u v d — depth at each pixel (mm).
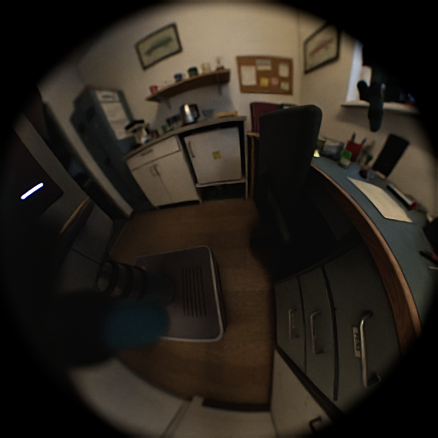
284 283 411
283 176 241
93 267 98
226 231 998
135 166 840
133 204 1403
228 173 954
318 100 309
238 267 765
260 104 542
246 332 457
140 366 270
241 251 845
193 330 333
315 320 155
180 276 519
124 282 226
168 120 795
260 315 513
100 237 130
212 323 349
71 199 77
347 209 108
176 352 392
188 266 551
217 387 208
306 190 254
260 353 342
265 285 637
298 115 103
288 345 222
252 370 270
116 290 193
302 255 697
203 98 660
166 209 1414
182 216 1246
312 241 351
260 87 501
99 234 129
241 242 897
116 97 375
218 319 359
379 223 55
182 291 463
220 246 910
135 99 531
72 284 55
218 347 413
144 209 1496
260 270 715
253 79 442
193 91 587
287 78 343
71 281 55
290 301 322
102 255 123
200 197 1267
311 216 403
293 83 368
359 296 66
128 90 410
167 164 862
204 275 507
